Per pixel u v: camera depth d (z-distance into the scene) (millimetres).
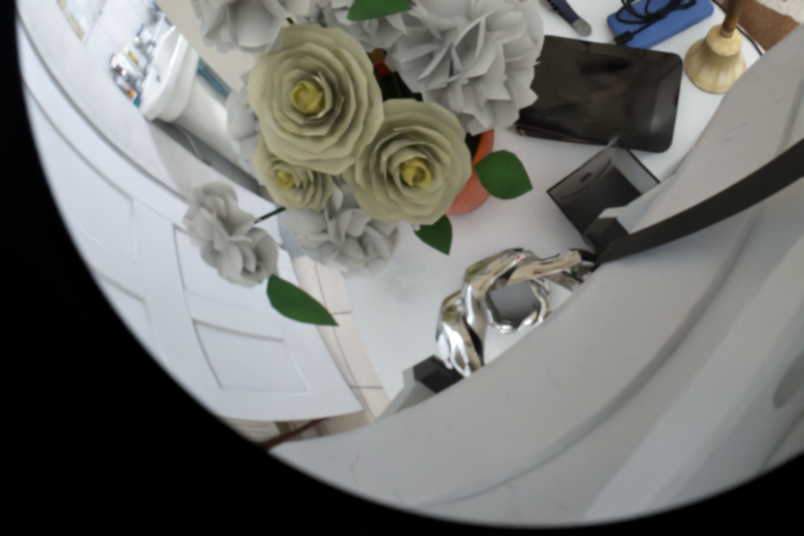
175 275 289
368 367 624
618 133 339
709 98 369
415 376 54
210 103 944
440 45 228
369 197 162
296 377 379
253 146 168
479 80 215
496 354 210
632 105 357
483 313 75
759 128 67
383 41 202
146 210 343
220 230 100
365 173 170
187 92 757
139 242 226
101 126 302
